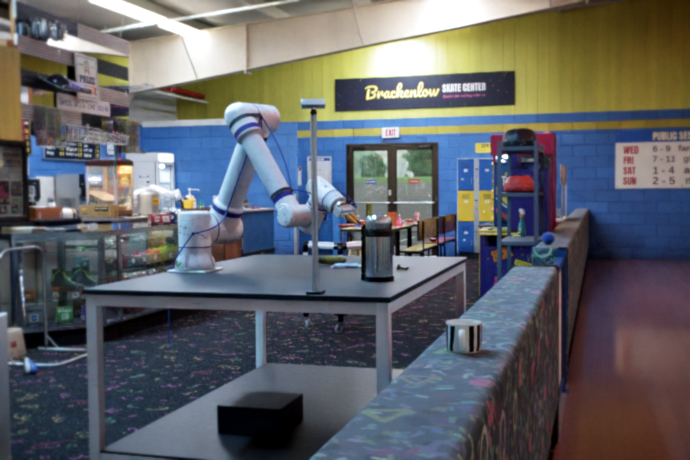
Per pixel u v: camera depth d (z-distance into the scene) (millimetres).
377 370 3264
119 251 7722
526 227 7688
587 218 14147
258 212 13496
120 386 5852
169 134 15679
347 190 16877
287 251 15164
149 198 10512
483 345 2251
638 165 15361
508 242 6494
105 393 5656
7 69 7539
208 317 8958
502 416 1912
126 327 7901
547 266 4423
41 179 12988
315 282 3337
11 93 7590
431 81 16294
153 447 3654
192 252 4252
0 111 7453
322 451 1362
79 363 6647
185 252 4259
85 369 6421
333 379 4913
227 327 8297
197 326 8377
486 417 1646
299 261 4842
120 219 9682
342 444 1395
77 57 8832
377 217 3739
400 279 3840
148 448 3641
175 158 15670
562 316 5465
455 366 1991
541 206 7105
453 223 14603
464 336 2086
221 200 4353
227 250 10623
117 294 3551
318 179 4016
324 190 3964
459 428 1483
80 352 7098
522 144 6537
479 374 1904
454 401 1666
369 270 3759
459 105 16171
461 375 1895
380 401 1672
